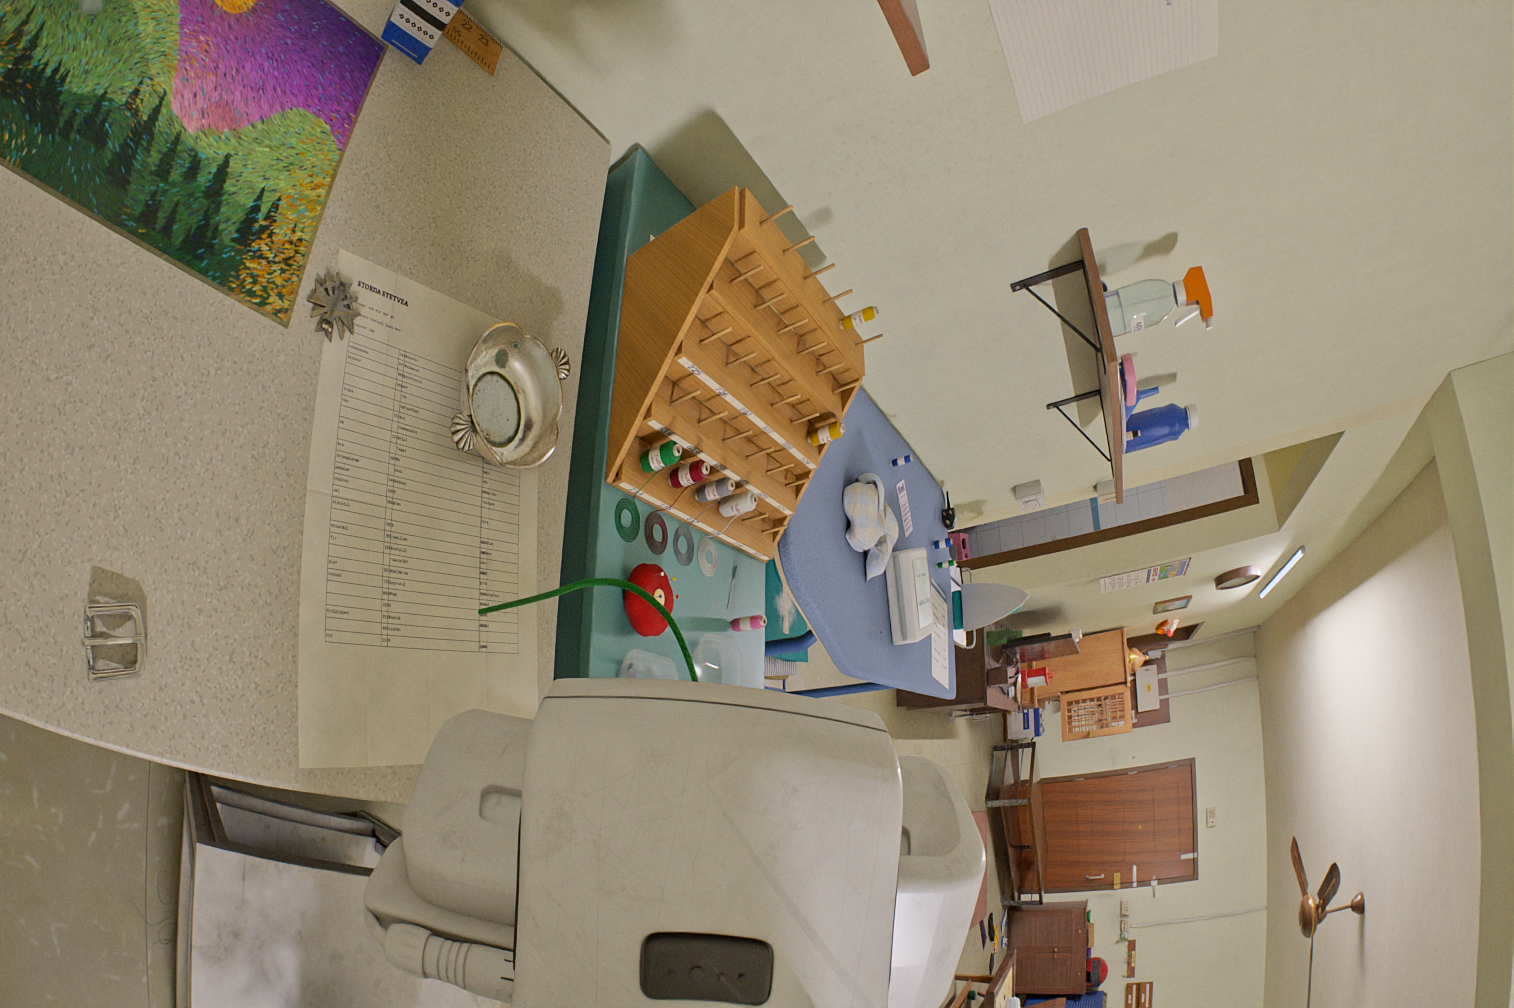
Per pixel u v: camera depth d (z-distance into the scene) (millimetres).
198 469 301
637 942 82
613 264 710
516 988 80
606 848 83
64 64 187
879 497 1084
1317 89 506
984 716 5088
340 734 372
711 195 838
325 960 443
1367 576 2063
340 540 396
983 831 4265
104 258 236
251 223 342
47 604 193
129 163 248
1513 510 718
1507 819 611
